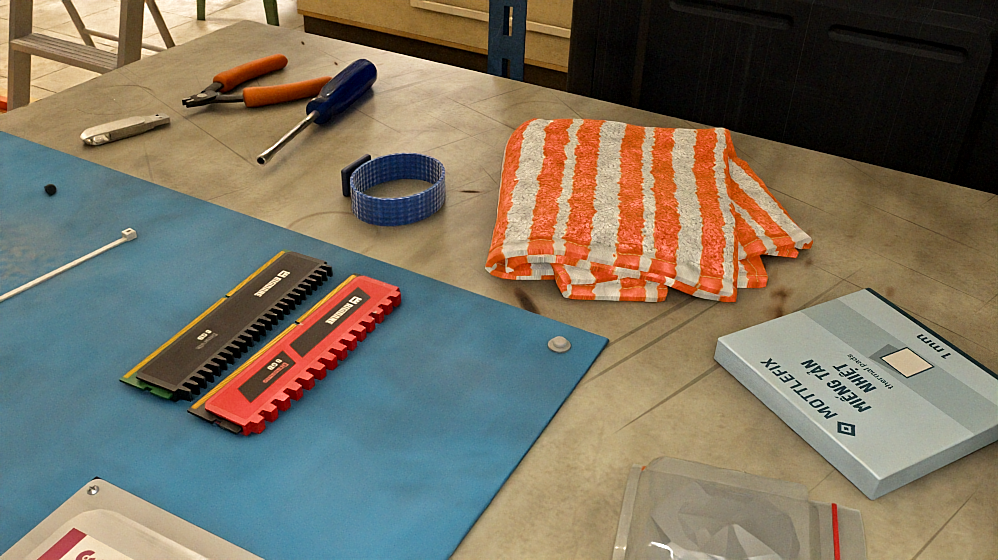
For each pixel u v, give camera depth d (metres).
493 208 0.589
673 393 0.441
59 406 0.414
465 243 0.552
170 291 0.494
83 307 0.479
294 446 0.398
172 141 0.659
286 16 3.578
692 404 0.434
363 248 0.543
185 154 0.642
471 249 0.546
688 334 0.481
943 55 0.795
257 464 0.388
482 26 2.997
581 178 0.557
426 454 0.397
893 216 0.598
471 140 0.675
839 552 0.358
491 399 0.428
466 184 0.616
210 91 0.712
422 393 0.431
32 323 0.466
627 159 0.581
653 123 0.712
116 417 0.410
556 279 0.502
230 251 0.530
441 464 0.392
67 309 0.477
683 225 0.522
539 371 0.447
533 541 0.362
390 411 0.419
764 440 0.415
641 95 0.951
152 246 0.532
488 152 0.659
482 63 3.091
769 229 0.547
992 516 0.379
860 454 0.389
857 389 0.425
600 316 0.492
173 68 0.781
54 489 0.372
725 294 0.504
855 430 0.401
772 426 0.423
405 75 0.781
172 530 0.325
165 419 0.410
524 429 0.412
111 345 0.453
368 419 0.414
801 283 0.526
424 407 0.422
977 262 0.552
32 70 3.032
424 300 0.495
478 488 0.381
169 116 0.696
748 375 0.441
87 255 0.520
